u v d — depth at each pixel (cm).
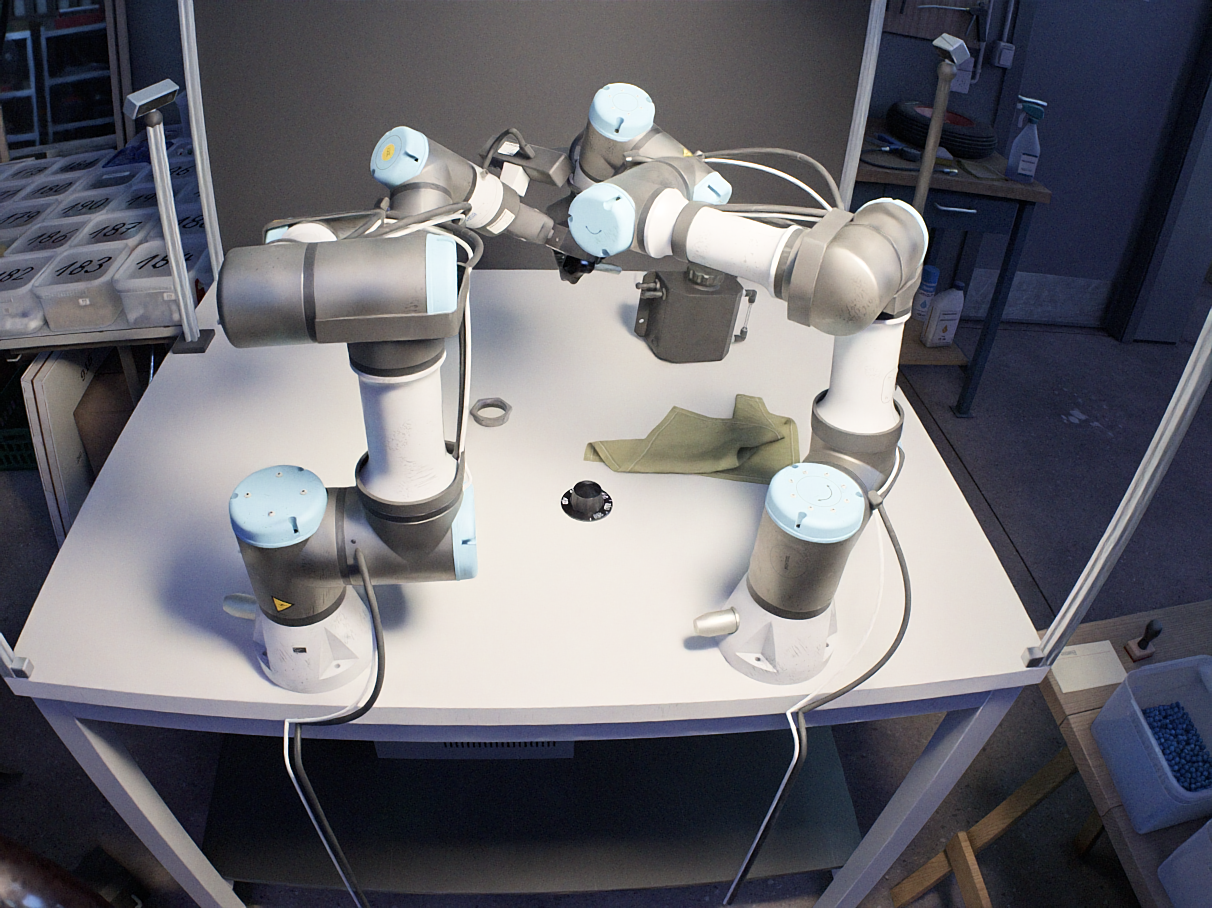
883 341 72.6
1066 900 139.9
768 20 123.4
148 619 80.8
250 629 81.6
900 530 100.2
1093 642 101.3
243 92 122.6
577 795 136.9
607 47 125.0
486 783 137.5
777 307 144.2
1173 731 86.5
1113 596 211.8
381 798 133.0
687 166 76.6
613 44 124.8
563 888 122.7
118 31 209.0
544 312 137.2
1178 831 77.0
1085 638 101.9
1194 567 222.2
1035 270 324.6
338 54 121.0
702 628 80.4
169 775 153.3
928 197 225.3
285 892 137.1
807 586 74.4
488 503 99.8
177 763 156.0
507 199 86.6
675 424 114.5
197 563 88.0
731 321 124.2
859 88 130.8
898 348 74.3
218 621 81.9
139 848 138.4
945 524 101.5
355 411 112.7
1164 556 226.0
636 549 95.2
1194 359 59.3
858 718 86.4
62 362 173.5
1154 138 286.6
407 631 83.5
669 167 75.0
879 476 79.7
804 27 124.3
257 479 69.6
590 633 85.1
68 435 183.0
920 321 290.7
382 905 138.1
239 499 67.4
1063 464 261.1
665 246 69.9
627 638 84.9
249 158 130.2
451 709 76.9
